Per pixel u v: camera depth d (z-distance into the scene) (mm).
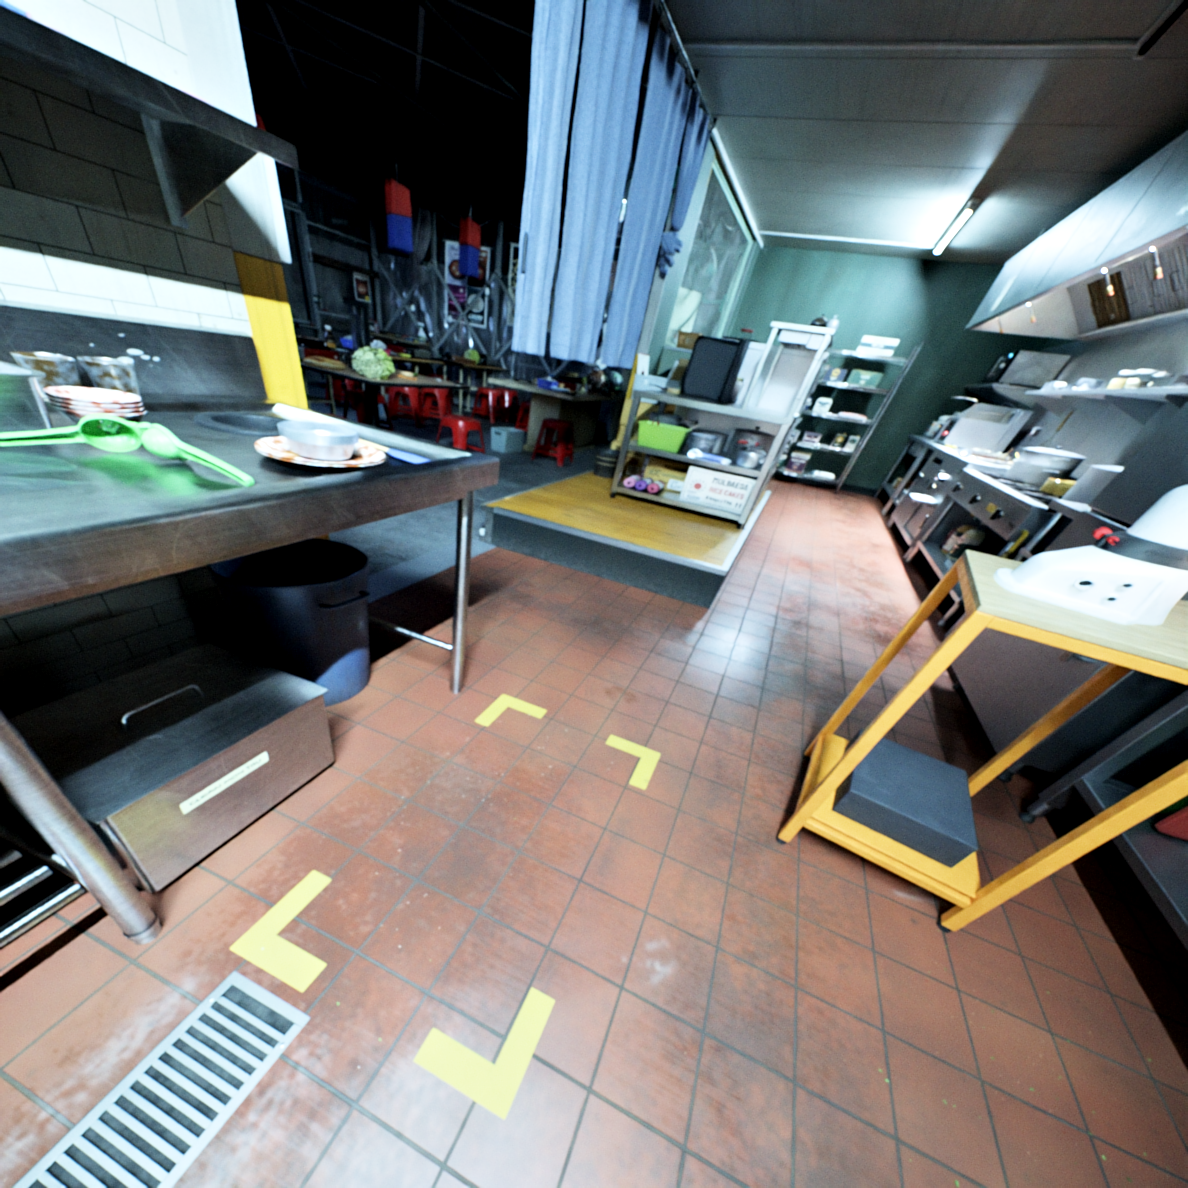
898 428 5666
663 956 959
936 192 3431
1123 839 1147
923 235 4279
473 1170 696
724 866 1148
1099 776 1299
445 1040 804
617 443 3700
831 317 5393
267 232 1159
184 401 1061
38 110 825
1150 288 3137
